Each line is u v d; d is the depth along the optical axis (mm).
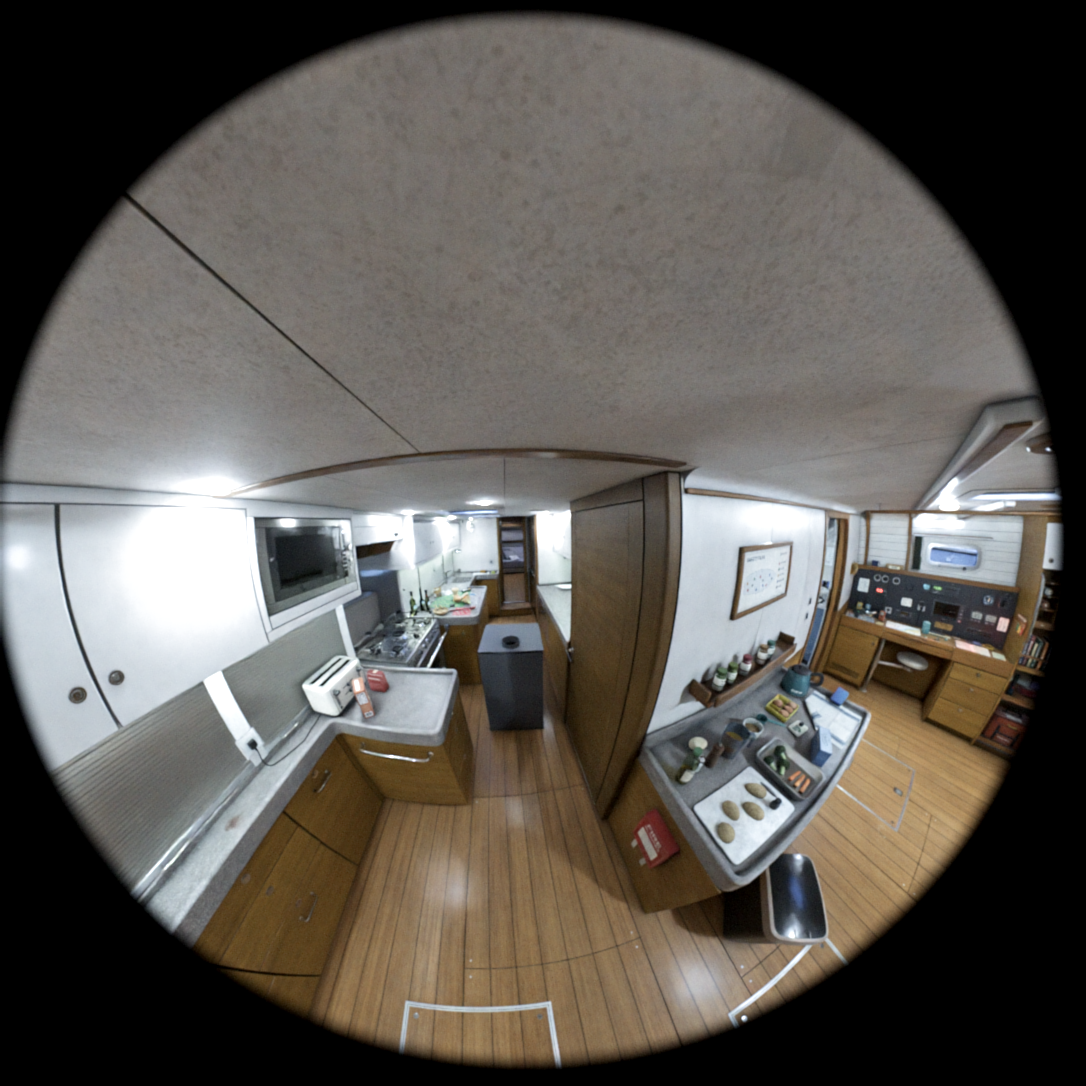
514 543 7655
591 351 137
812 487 463
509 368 161
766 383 117
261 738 322
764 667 521
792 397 118
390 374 143
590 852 480
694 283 58
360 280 53
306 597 667
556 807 794
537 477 645
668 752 543
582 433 314
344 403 165
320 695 627
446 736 792
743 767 351
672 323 93
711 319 79
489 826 665
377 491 665
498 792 910
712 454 351
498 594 3977
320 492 539
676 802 331
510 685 1448
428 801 736
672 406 206
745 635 621
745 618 609
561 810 770
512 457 416
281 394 113
